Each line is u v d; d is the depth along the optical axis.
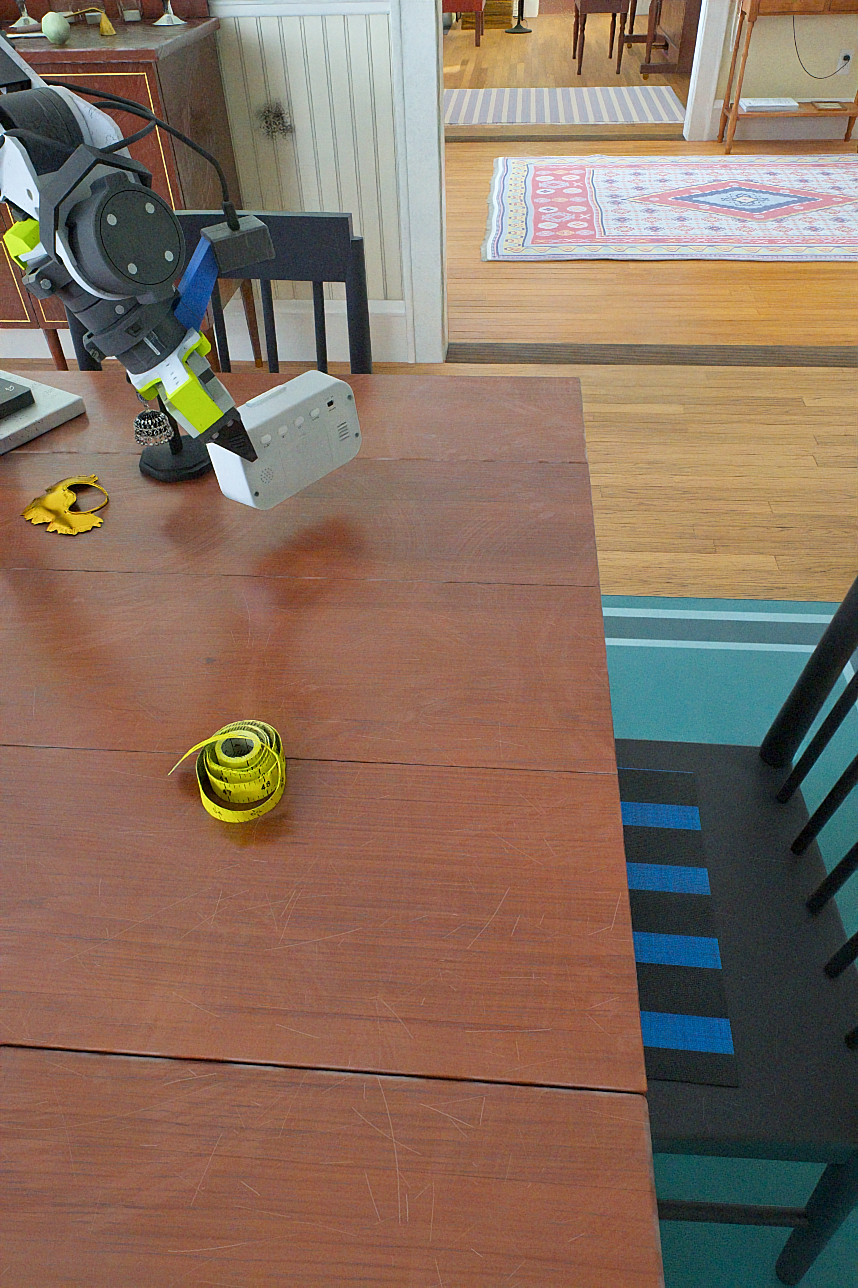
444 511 0.790
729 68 4.647
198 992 0.456
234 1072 0.425
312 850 0.520
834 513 2.087
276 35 2.231
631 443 2.362
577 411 0.927
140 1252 0.371
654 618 1.806
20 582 0.727
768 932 0.784
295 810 0.543
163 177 2.013
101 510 0.806
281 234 1.046
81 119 0.551
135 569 0.736
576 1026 0.438
